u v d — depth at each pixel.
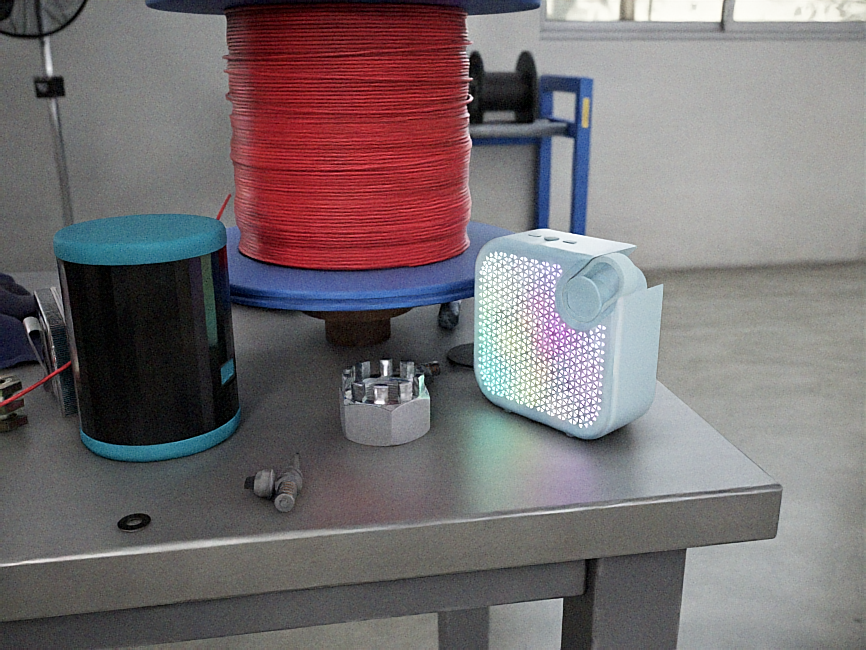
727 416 2.286
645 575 0.437
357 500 0.387
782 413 2.303
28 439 0.450
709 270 3.851
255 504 0.384
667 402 0.495
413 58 0.493
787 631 1.429
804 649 1.386
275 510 0.378
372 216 0.507
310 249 0.517
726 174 3.742
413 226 0.518
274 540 0.360
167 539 0.356
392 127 0.497
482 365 0.487
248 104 0.506
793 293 3.471
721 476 0.408
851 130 3.785
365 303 0.478
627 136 3.610
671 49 3.531
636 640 0.449
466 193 0.563
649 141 3.634
